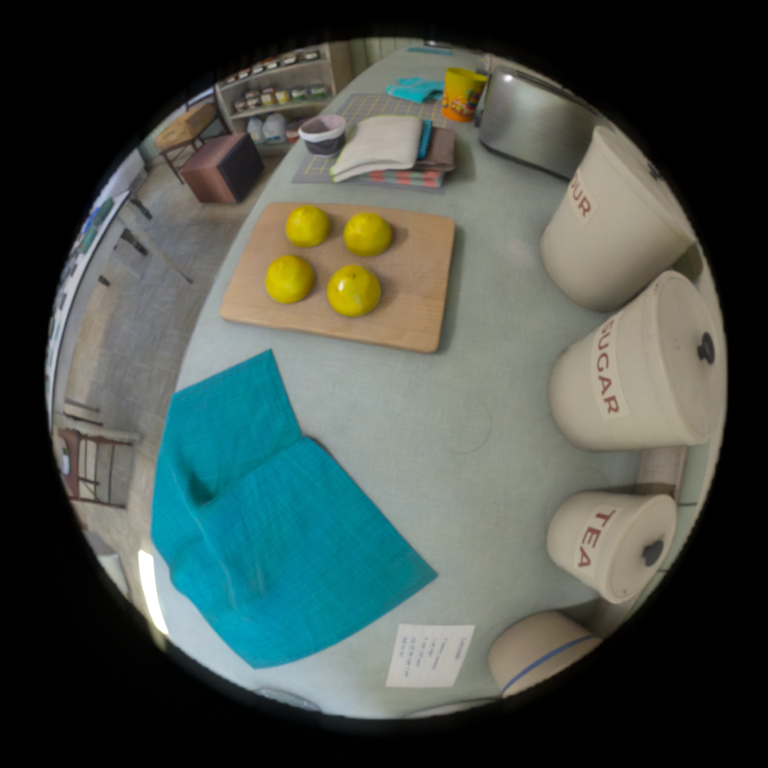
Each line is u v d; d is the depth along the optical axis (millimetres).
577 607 261
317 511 306
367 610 277
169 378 1309
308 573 287
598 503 238
